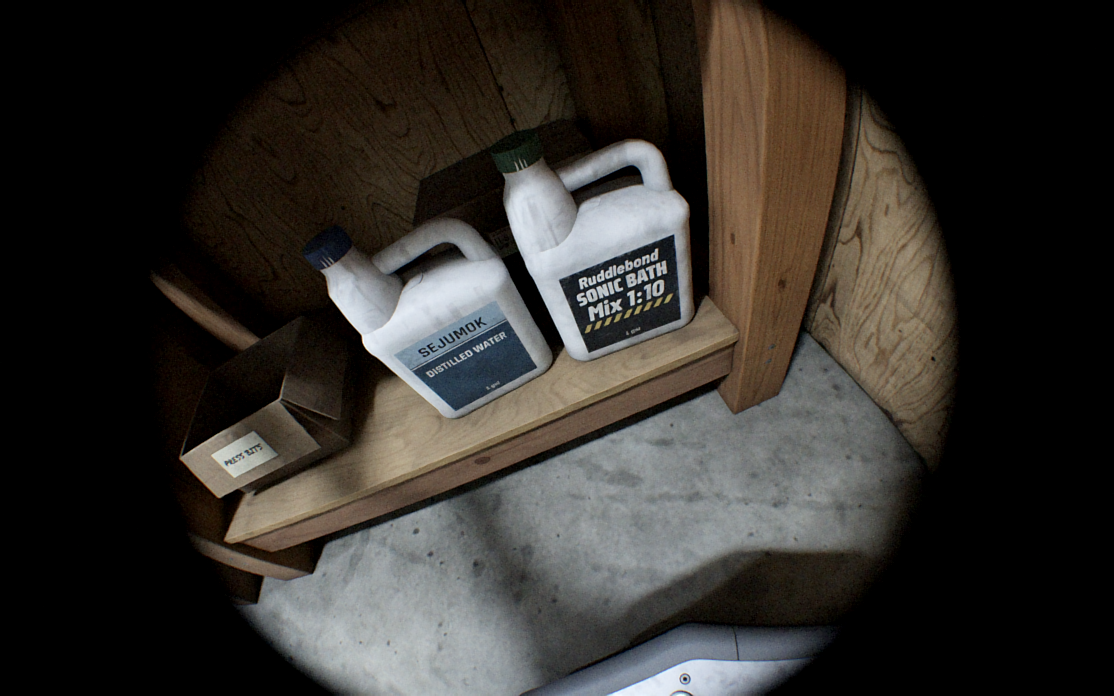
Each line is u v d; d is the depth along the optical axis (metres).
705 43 0.256
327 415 0.495
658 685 0.233
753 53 0.215
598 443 0.648
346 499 0.493
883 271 0.408
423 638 0.529
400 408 0.558
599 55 0.575
